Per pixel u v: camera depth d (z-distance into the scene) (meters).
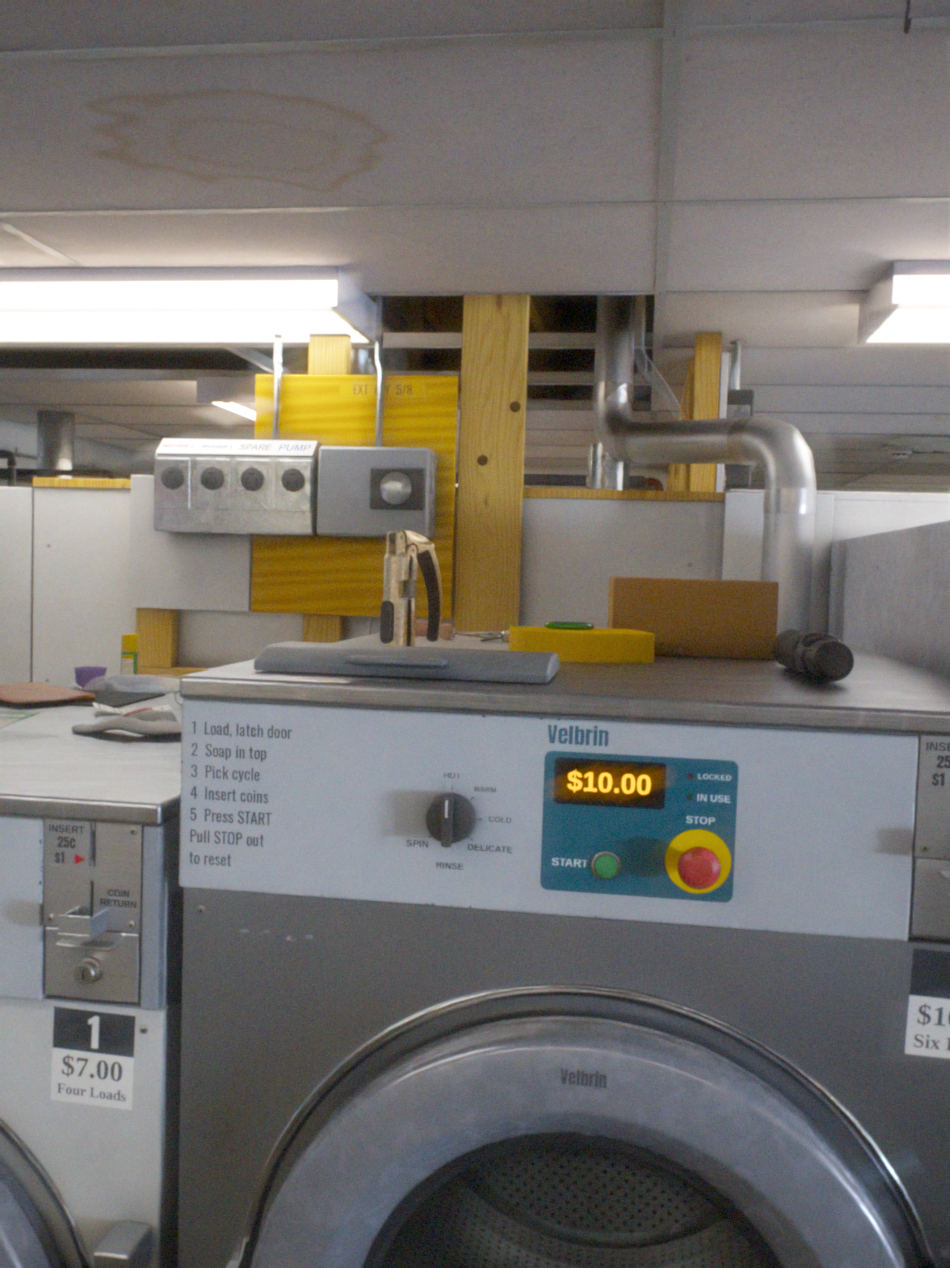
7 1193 1.182
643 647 1.479
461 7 1.264
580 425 4.810
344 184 1.861
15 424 5.306
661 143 1.640
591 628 1.530
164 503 2.603
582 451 5.830
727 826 1.070
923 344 2.968
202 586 2.682
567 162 1.731
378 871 1.123
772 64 1.381
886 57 1.352
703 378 2.894
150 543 2.696
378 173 1.803
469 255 2.256
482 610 2.603
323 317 2.457
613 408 2.947
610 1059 1.044
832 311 2.634
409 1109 1.072
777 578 2.333
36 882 1.178
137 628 2.728
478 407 2.580
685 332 2.912
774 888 1.067
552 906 1.099
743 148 1.652
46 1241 1.199
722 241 2.113
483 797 1.104
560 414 4.494
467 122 1.587
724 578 2.539
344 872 1.128
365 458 2.513
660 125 1.575
